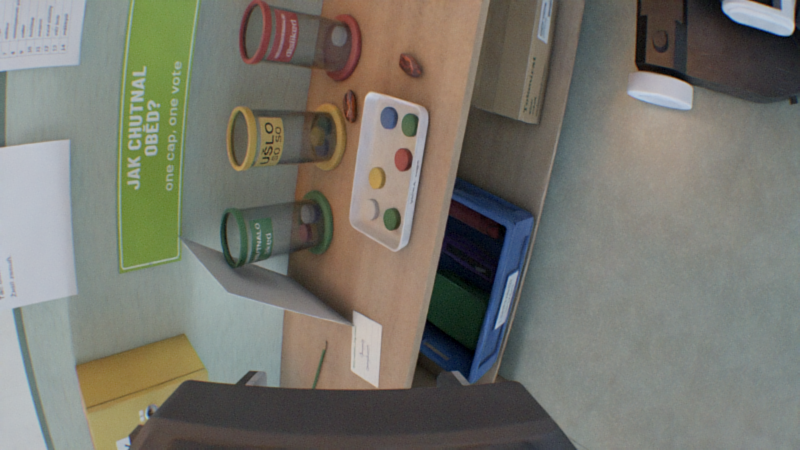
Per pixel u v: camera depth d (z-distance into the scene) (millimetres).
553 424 83
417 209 672
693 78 877
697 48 840
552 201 1326
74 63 430
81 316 539
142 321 649
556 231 1327
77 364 544
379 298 743
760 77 732
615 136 1170
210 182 701
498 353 1246
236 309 831
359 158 706
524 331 1432
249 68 695
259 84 723
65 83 430
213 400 87
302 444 77
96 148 504
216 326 798
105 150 518
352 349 801
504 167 1192
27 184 411
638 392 1177
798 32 620
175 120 604
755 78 742
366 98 679
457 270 1311
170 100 586
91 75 463
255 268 790
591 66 1191
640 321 1165
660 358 1125
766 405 876
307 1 744
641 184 1132
